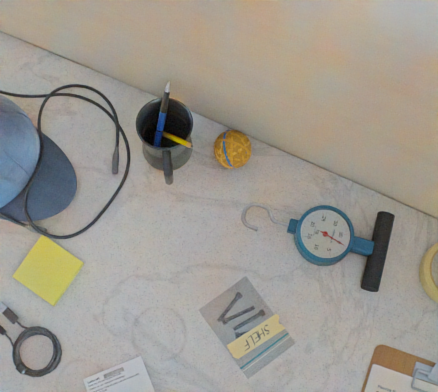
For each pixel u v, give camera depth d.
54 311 0.931
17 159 0.924
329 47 0.727
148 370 0.908
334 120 0.870
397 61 0.694
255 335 0.915
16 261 0.953
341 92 0.801
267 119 0.955
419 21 0.620
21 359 0.905
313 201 0.996
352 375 0.913
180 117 0.970
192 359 0.915
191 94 0.990
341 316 0.940
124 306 0.937
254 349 0.922
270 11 0.715
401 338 0.932
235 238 0.974
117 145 1.009
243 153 0.966
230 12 0.751
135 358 0.911
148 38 0.891
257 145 1.024
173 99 0.942
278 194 0.998
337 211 0.961
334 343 0.927
